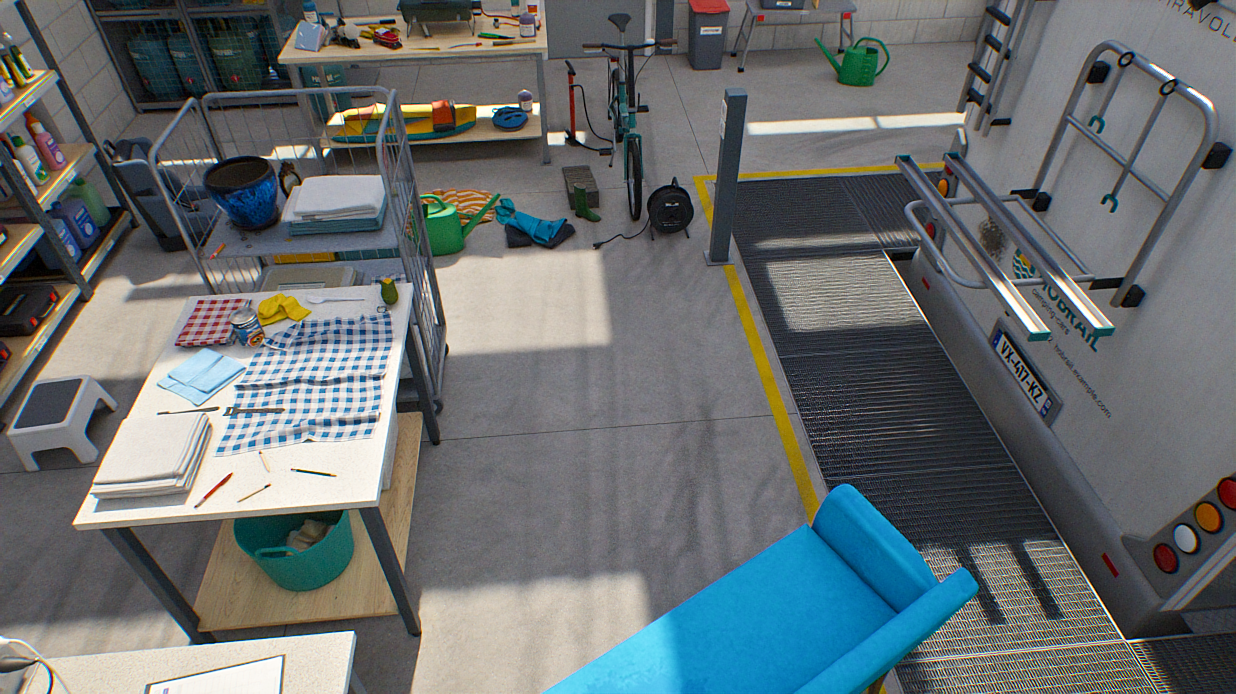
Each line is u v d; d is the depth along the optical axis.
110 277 4.470
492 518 3.196
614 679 2.213
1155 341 2.792
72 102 4.284
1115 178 2.935
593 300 4.277
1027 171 3.476
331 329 2.733
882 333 4.085
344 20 5.200
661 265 4.519
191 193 4.778
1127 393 2.950
